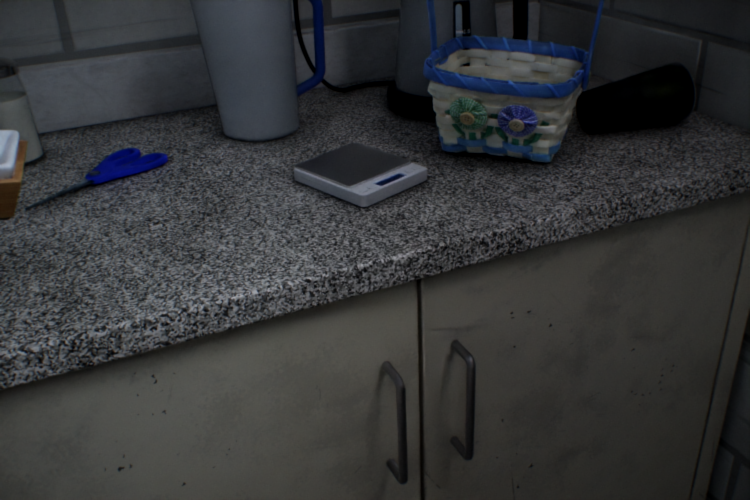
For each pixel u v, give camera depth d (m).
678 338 1.011
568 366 0.941
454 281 0.805
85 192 0.901
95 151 1.025
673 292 0.966
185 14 1.134
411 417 0.864
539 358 0.912
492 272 0.822
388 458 0.876
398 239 0.765
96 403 0.688
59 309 0.670
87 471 0.714
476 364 0.871
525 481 1.003
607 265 0.893
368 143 1.012
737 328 1.059
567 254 0.858
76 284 0.708
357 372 0.802
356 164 0.896
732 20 0.998
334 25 1.238
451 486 0.944
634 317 0.954
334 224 0.800
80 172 0.959
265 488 0.817
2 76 0.934
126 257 0.752
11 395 0.650
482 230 0.776
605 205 0.823
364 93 1.215
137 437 0.721
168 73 1.139
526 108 0.863
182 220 0.823
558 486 1.039
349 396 0.811
